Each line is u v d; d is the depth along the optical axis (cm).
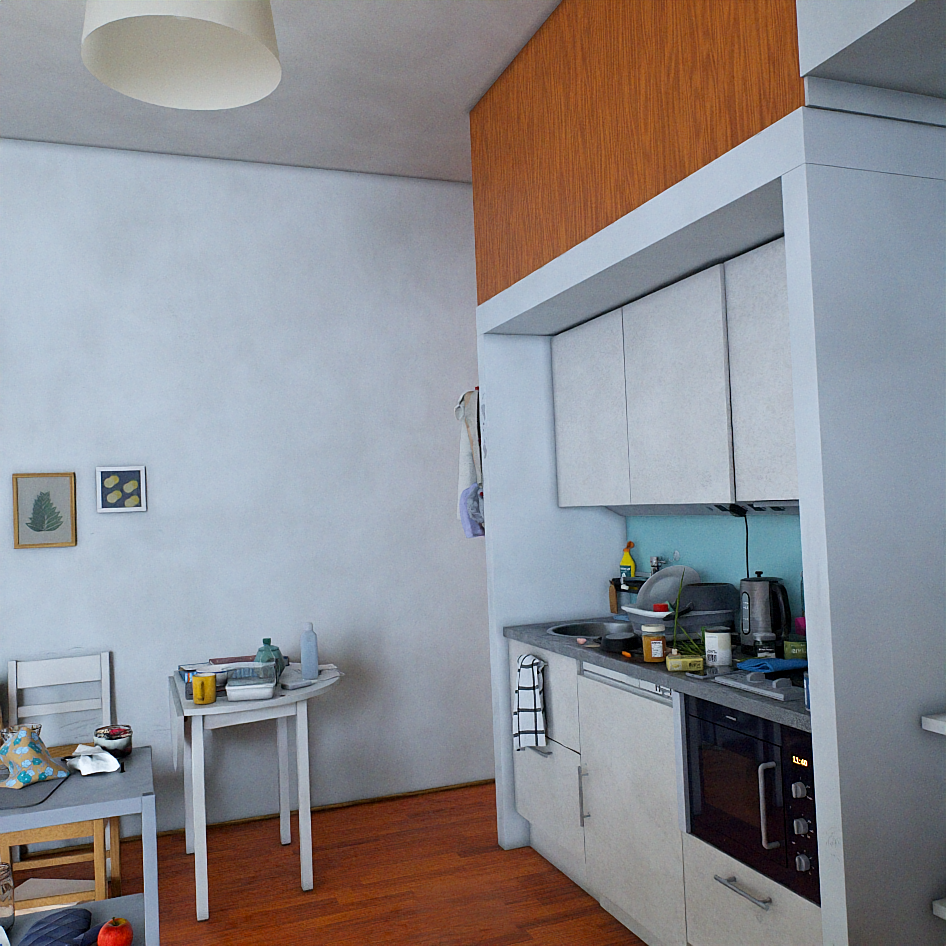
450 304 454.2
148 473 398.9
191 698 319.1
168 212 407.2
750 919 223.5
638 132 254.9
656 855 263.6
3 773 187.1
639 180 255.1
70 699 383.3
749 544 309.8
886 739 192.2
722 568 324.3
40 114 363.4
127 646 392.4
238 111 368.1
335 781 422.0
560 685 320.3
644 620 308.1
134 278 400.7
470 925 297.1
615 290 301.4
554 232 306.4
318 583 423.6
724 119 218.4
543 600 371.5
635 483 317.3
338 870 347.2
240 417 414.3
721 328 266.3
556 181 304.0
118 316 397.5
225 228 416.0
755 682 229.9
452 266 455.6
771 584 273.6
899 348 198.7
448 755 442.5
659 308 298.9
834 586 189.1
